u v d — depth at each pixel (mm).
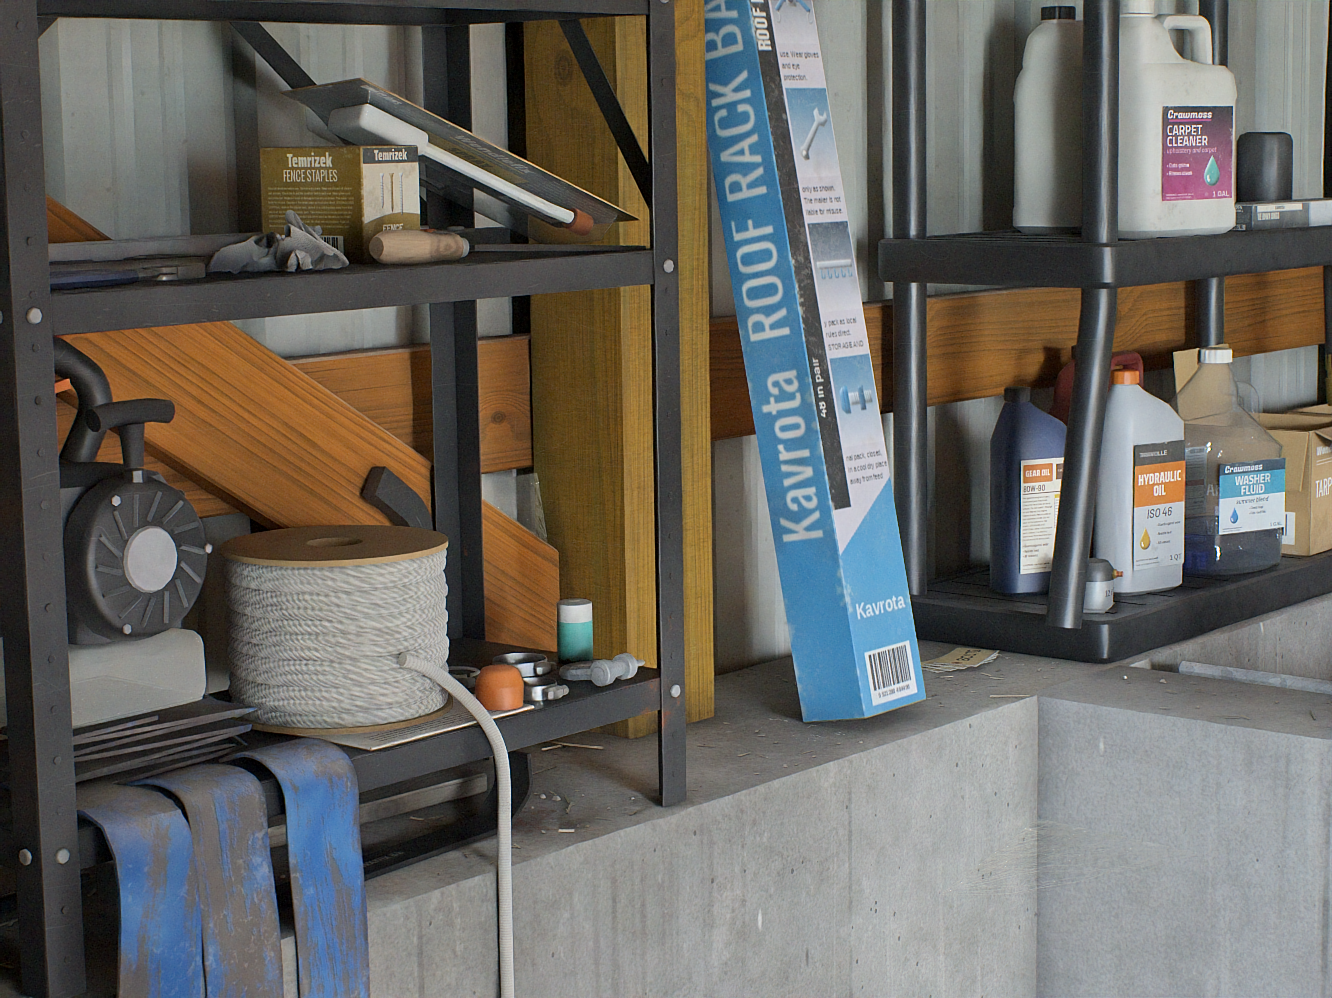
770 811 2530
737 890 2500
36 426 1853
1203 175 3170
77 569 1932
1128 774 2825
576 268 2279
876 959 2691
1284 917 2720
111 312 1899
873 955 2686
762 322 2731
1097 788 2854
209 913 1994
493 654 2532
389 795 2415
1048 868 2909
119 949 1898
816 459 2707
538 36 2671
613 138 2621
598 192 2643
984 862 2835
